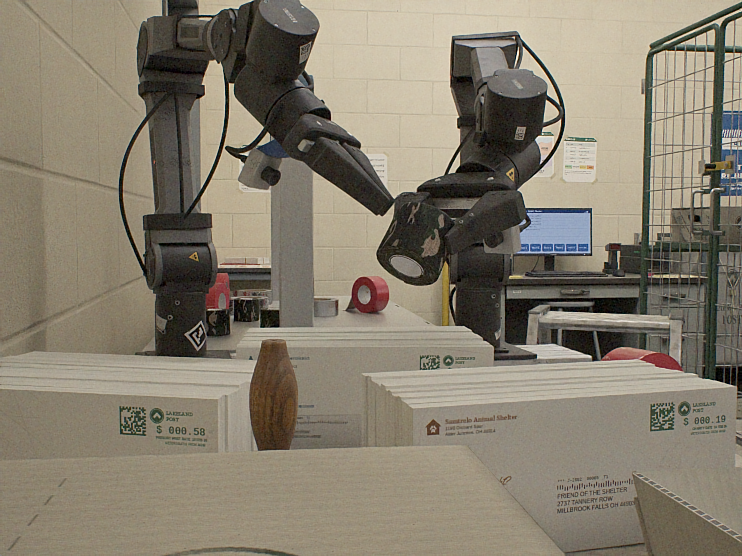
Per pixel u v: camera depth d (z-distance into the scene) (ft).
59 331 3.909
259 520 0.809
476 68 3.293
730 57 17.264
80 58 4.425
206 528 0.789
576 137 16.908
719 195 8.885
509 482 1.752
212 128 15.886
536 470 1.767
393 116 16.358
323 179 16.247
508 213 2.363
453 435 1.710
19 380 1.977
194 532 0.779
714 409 1.881
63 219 4.006
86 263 4.544
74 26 4.282
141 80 3.508
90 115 4.684
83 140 4.487
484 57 3.361
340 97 16.188
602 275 14.930
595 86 16.897
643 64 17.009
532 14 16.615
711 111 17.280
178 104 3.495
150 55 3.399
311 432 2.517
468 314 3.733
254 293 7.411
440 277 16.705
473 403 1.726
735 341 15.810
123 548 0.743
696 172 17.326
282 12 2.430
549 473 1.776
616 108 16.990
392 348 2.513
